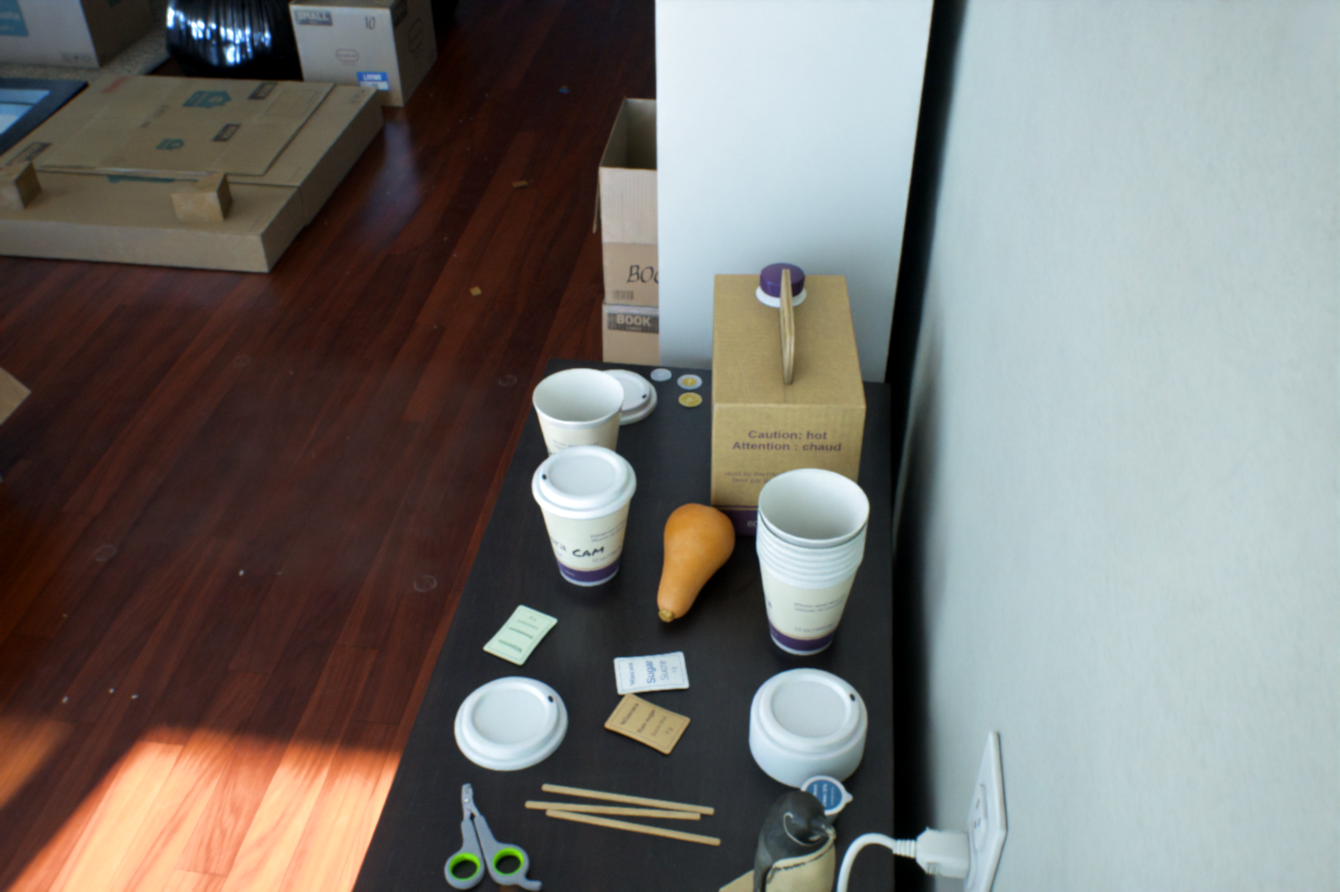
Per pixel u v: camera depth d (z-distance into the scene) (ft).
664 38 4.238
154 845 6.086
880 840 2.454
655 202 7.518
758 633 3.716
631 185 7.483
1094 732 1.661
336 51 12.734
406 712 6.725
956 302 3.688
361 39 12.620
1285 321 1.107
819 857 2.667
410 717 6.698
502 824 3.201
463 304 9.975
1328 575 0.976
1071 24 2.234
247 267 10.351
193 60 12.940
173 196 10.146
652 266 7.837
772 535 3.352
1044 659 2.020
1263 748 1.078
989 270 3.037
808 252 4.677
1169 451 1.425
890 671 3.597
